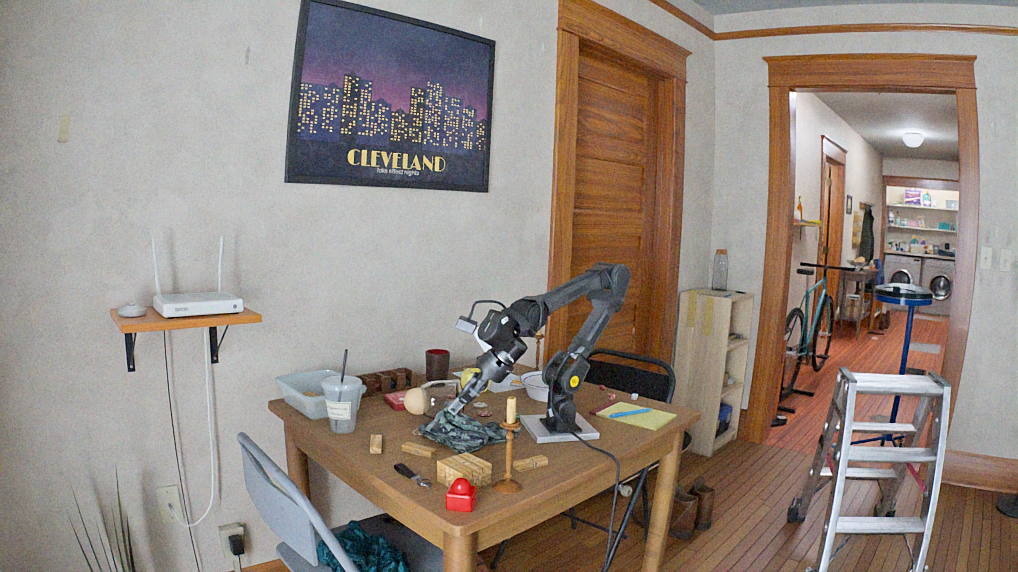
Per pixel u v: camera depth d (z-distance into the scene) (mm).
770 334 3080
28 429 1022
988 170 2158
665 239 2978
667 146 2944
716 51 3249
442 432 1296
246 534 1482
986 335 2188
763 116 3075
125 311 1095
